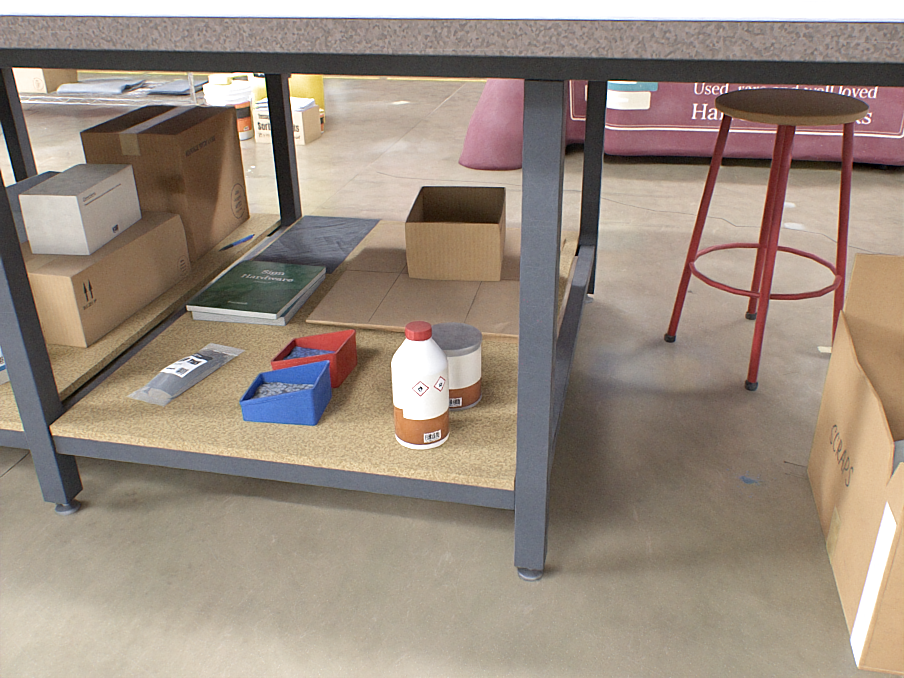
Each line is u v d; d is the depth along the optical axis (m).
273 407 1.456
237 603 1.360
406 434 1.382
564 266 2.117
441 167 3.744
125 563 1.449
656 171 3.633
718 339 2.183
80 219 1.748
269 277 1.985
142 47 0.948
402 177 3.606
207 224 2.229
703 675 1.217
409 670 1.233
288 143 2.379
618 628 1.300
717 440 1.762
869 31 0.786
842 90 3.427
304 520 1.546
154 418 1.493
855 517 1.301
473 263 1.944
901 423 1.567
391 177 3.609
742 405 1.887
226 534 1.514
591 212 2.275
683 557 1.442
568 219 3.071
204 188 2.200
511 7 0.912
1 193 1.323
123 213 1.919
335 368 1.560
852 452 1.348
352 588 1.387
